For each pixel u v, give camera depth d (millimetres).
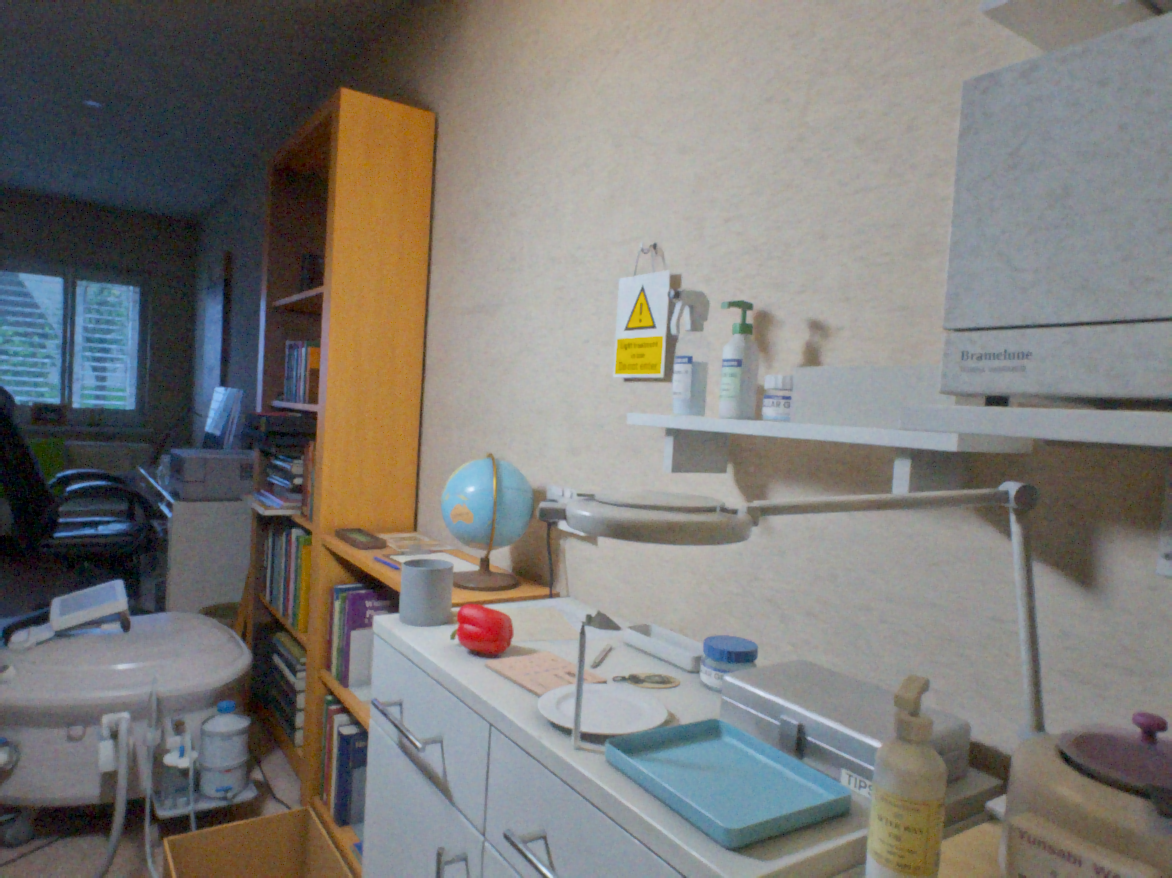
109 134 4170
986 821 811
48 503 3297
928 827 639
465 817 1099
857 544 1090
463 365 2143
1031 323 603
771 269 1234
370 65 2852
